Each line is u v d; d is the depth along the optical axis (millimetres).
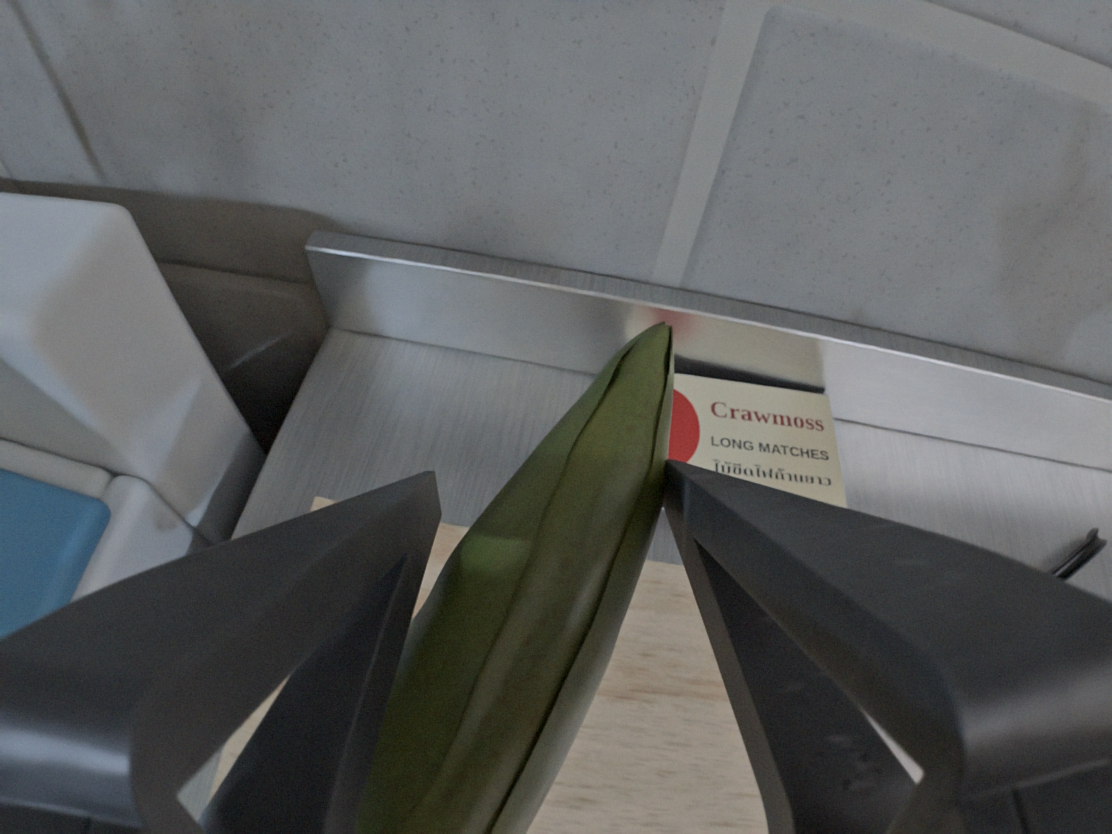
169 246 330
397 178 272
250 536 72
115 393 221
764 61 204
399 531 91
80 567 214
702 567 92
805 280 284
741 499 82
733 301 287
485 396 316
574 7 200
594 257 294
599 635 94
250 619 51
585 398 111
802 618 59
